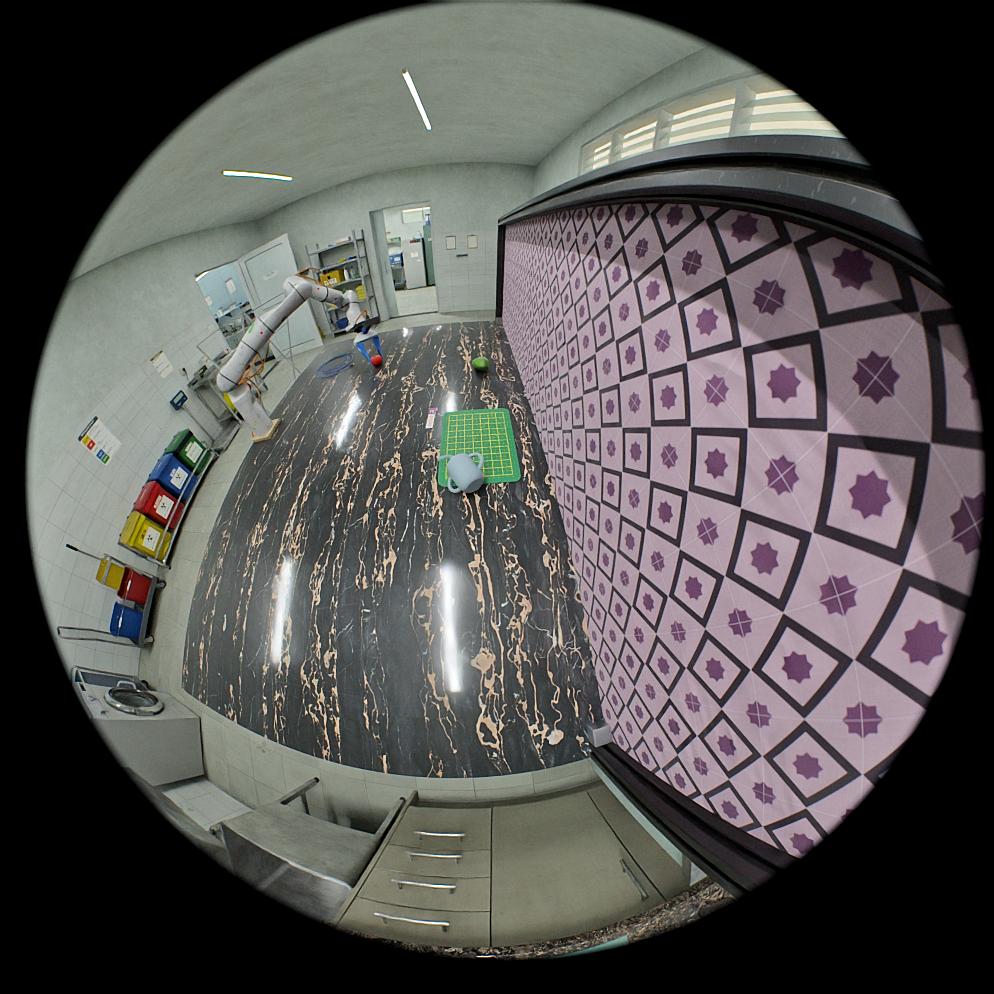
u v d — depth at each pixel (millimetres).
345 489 592
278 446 680
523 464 665
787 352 74
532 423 764
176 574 862
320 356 1111
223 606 337
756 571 109
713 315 122
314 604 408
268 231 1557
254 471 608
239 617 337
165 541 872
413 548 514
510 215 579
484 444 699
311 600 411
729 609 128
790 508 86
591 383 361
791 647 66
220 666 242
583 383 390
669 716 159
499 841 257
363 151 861
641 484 262
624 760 193
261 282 1867
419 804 466
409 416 768
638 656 246
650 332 203
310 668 321
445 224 2492
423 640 400
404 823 302
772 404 94
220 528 465
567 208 258
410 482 616
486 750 275
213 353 1552
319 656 342
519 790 580
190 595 824
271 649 320
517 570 498
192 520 1197
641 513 264
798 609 70
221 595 352
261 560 440
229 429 1854
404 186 1822
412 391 853
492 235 2748
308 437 707
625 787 144
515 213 521
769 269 62
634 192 109
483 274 3321
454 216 2402
